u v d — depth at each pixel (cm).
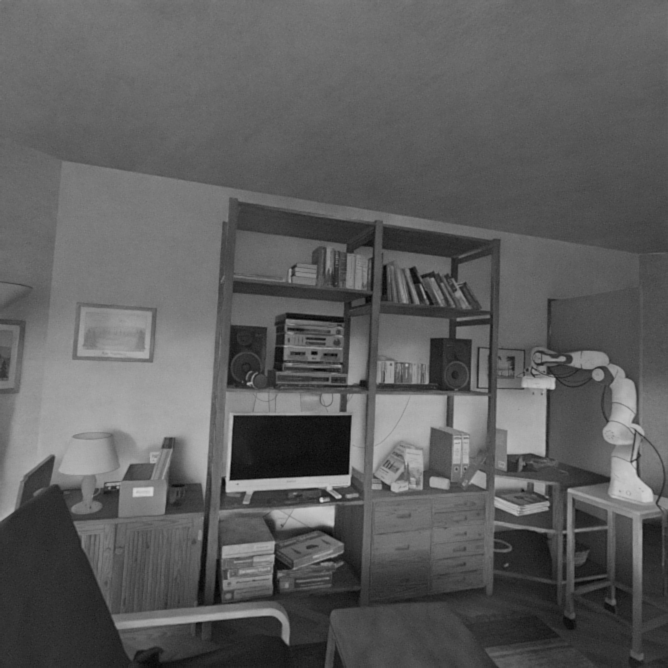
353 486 277.7
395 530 253.7
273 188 288.5
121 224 268.6
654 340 400.0
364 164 245.9
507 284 360.3
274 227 272.0
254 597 227.9
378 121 200.1
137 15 142.6
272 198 299.8
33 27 150.3
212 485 222.2
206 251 284.2
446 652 156.2
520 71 161.3
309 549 249.2
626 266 404.6
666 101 175.2
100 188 265.7
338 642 166.0
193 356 278.9
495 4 131.5
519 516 288.2
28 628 106.1
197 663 146.7
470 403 343.9
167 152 242.3
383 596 249.6
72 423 255.7
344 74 167.7
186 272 279.7
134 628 210.4
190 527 220.7
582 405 329.5
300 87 177.2
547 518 286.9
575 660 214.4
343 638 163.2
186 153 242.4
